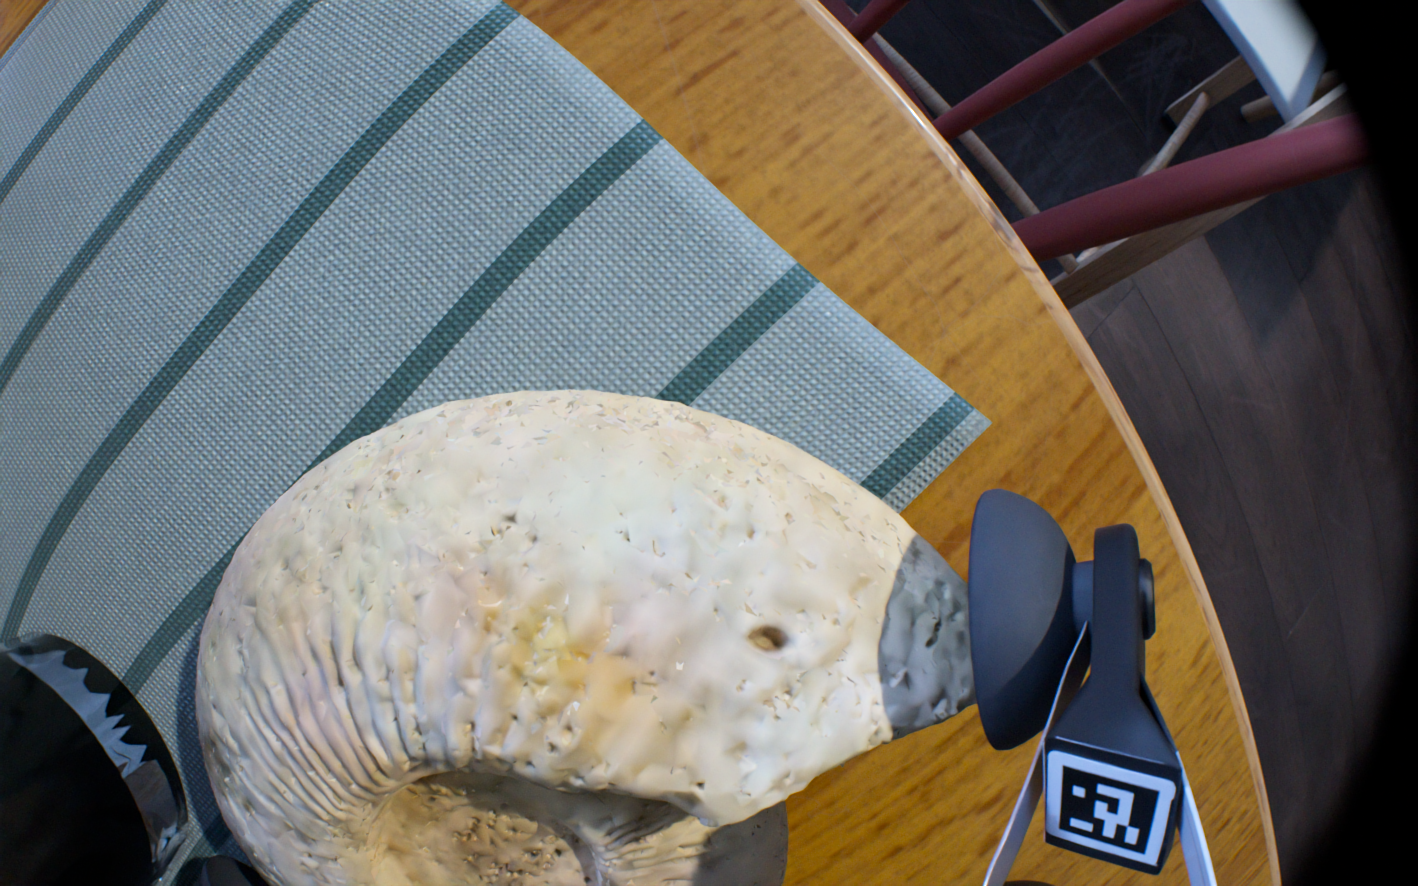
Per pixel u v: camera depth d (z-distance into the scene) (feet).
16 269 0.472
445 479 0.350
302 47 0.448
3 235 0.469
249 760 0.377
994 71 2.680
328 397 0.475
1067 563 0.300
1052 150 2.709
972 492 0.471
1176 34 2.576
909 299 0.459
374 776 0.346
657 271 0.459
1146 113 2.652
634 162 0.452
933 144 0.450
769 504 0.338
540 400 0.367
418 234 0.462
